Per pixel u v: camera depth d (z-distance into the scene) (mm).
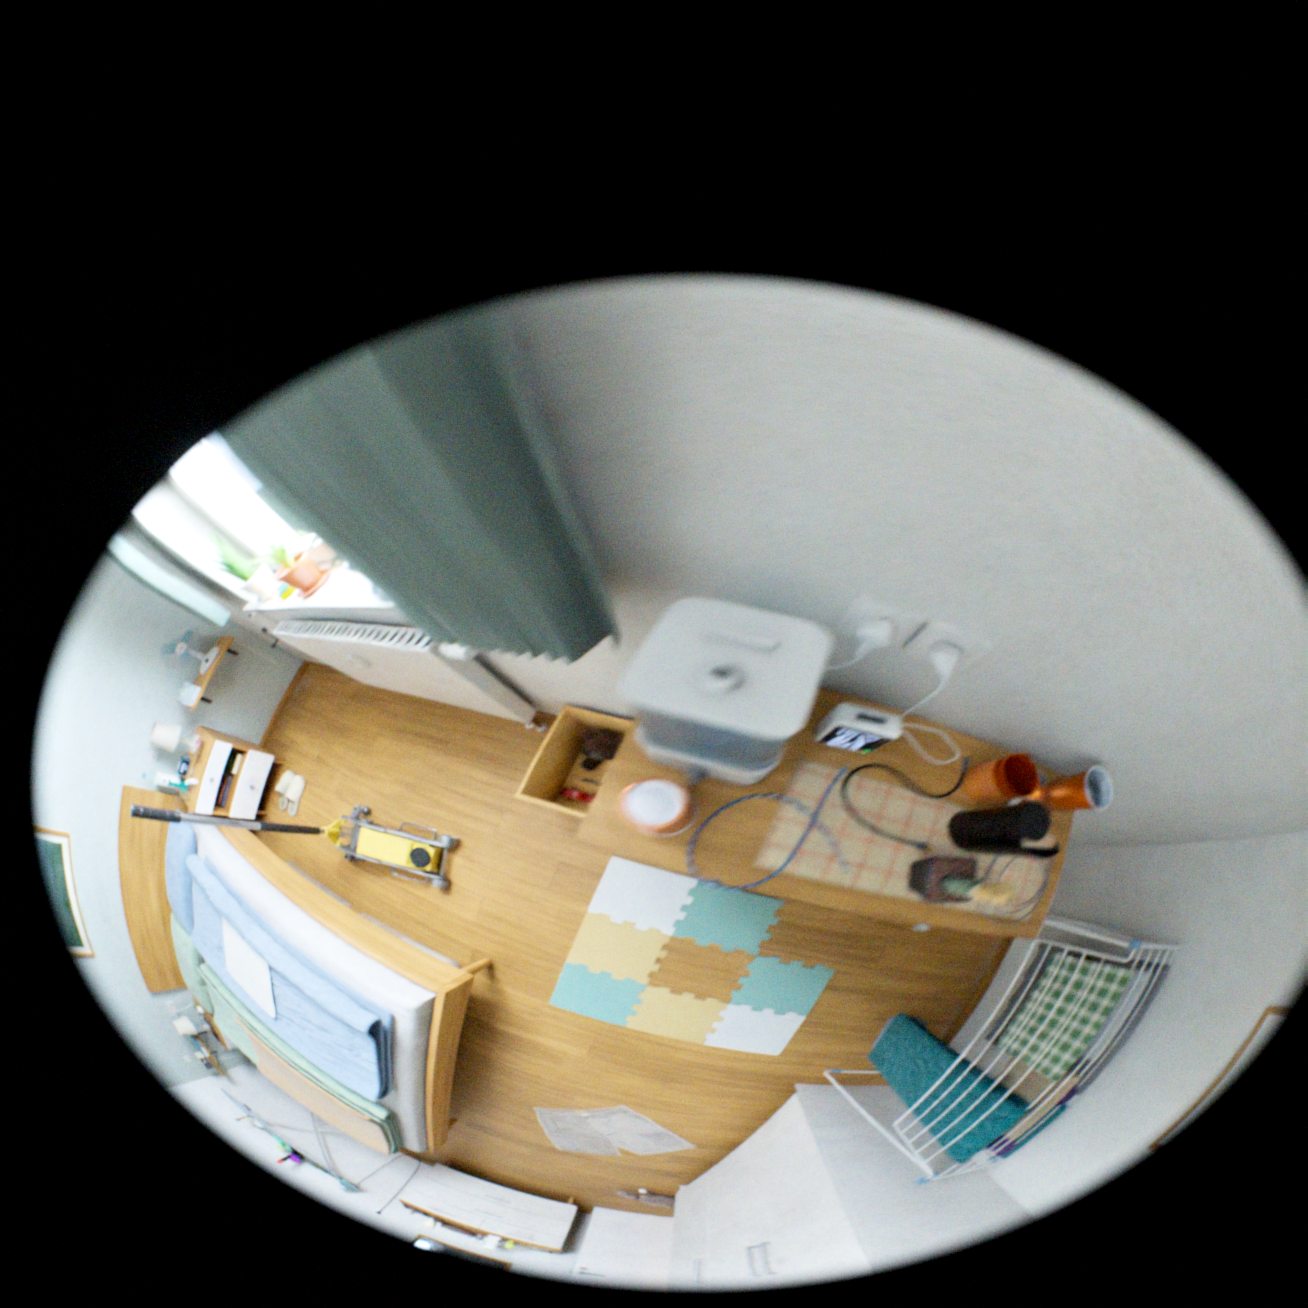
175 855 682
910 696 540
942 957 1225
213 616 498
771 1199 415
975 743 581
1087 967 508
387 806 1368
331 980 722
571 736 1260
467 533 212
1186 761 306
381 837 1210
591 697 1038
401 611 382
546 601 334
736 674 311
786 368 79
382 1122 477
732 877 541
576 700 1108
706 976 1233
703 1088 1106
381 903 1278
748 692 324
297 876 1062
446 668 779
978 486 147
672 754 472
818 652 333
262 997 597
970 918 518
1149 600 148
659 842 552
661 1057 1149
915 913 524
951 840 542
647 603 488
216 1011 524
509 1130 986
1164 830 564
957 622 333
